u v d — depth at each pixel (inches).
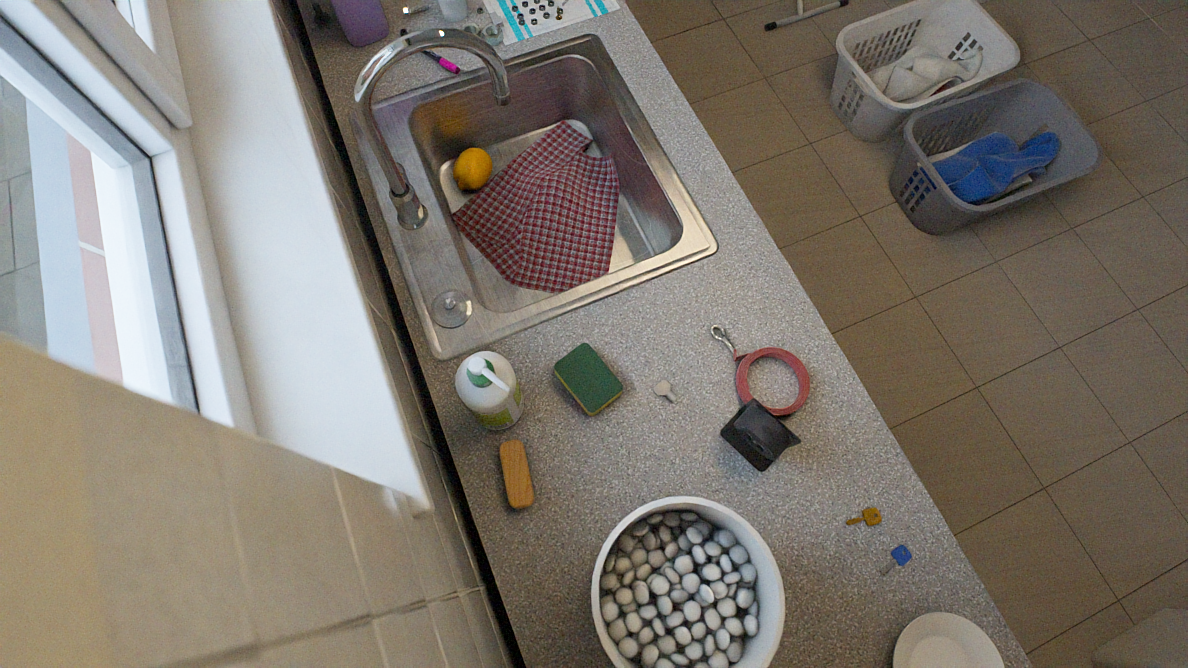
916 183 77.62
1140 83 91.81
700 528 29.03
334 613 13.58
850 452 35.55
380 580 17.49
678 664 26.37
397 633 17.10
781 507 34.41
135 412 9.37
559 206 48.34
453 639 22.86
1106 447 71.13
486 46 30.79
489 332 38.20
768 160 86.14
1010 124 83.22
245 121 31.28
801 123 88.58
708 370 37.40
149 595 8.09
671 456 35.47
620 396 36.79
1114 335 76.40
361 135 43.75
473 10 48.47
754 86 91.09
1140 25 96.27
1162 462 70.46
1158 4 98.07
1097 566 66.27
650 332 38.32
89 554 7.33
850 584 32.90
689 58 93.10
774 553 33.50
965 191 76.95
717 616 27.18
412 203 38.79
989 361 75.11
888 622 32.20
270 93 31.96
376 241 47.48
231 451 11.91
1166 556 66.61
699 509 28.22
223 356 24.87
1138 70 92.76
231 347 25.97
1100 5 97.85
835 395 36.82
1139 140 87.75
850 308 77.76
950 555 33.44
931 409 72.94
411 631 18.39
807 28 95.49
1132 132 88.28
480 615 29.77
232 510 11.10
